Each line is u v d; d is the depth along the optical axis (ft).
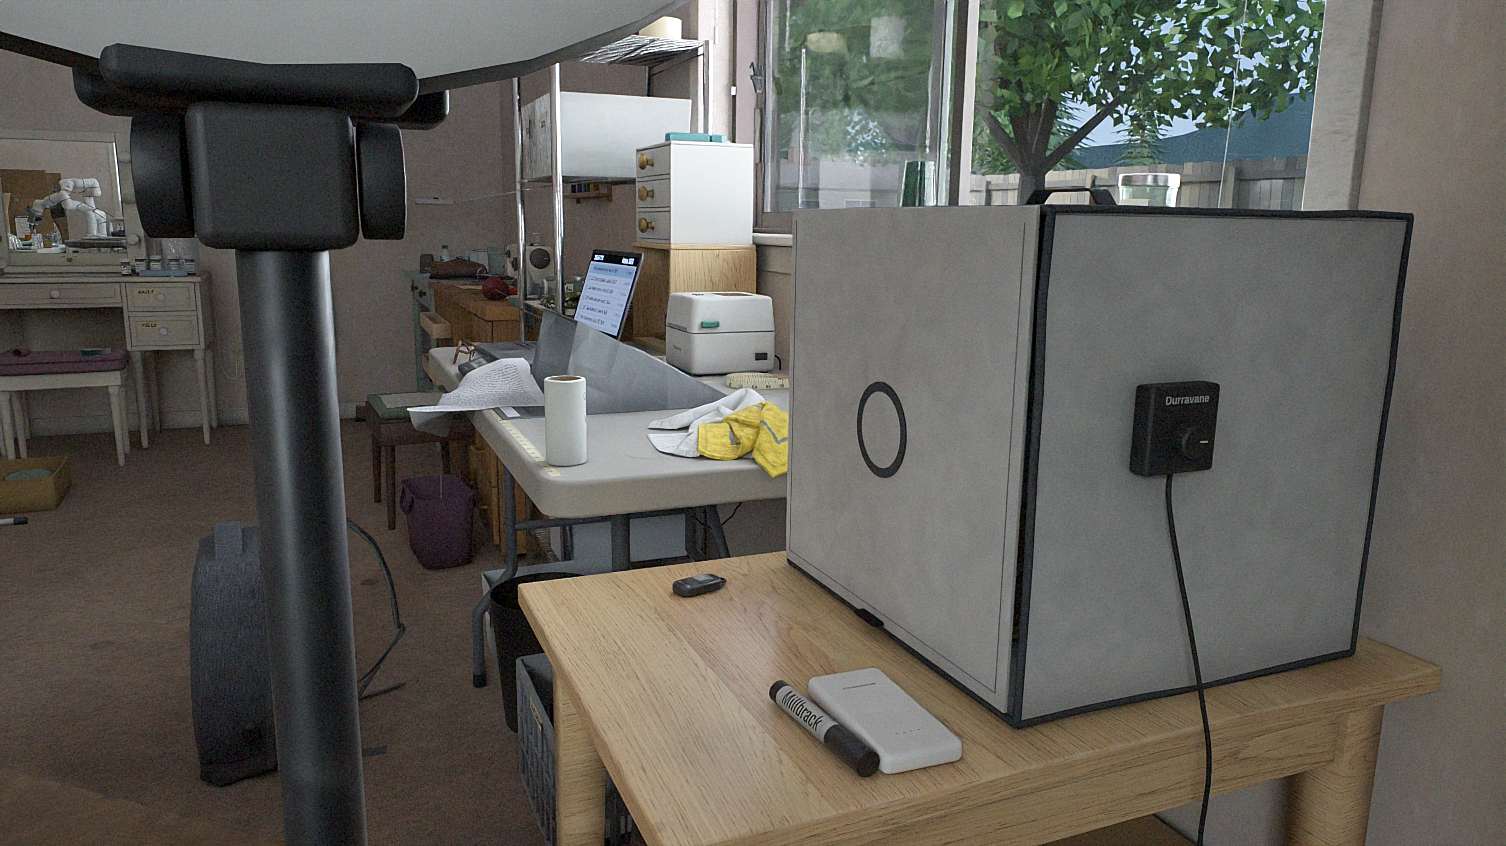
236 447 15.037
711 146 7.131
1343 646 3.076
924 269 2.820
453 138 17.188
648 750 2.484
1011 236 2.459
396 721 6.925
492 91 17.297
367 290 17.089
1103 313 2.478
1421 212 3.052
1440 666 3.086
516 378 5.692
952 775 2.391
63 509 11.767
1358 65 3.154
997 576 2.598
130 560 10.067
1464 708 3.028
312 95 0.698
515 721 6.746
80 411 15.773
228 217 0.688
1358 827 3.164
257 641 6.064
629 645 3.097
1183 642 2.798
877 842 2.449
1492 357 2.893
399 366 17.513
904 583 3.027
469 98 17.173
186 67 0.663
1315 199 3.332
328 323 0.755
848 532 3.336
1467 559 2.993
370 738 6.694
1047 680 2.625
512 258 11.745
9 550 10.313
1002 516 2.563
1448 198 2.977
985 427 2.605
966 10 5.585
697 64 8.489
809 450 3.568
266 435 0.742
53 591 9.213
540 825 5.629
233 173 0.684
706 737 2.551
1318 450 2.873
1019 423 2.476
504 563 10.106
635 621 3.283
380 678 7.567
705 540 8.823
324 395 0.755
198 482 13.039
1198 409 2.571
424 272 16.040
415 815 5.838
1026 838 2.643
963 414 2.692
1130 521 2.638
